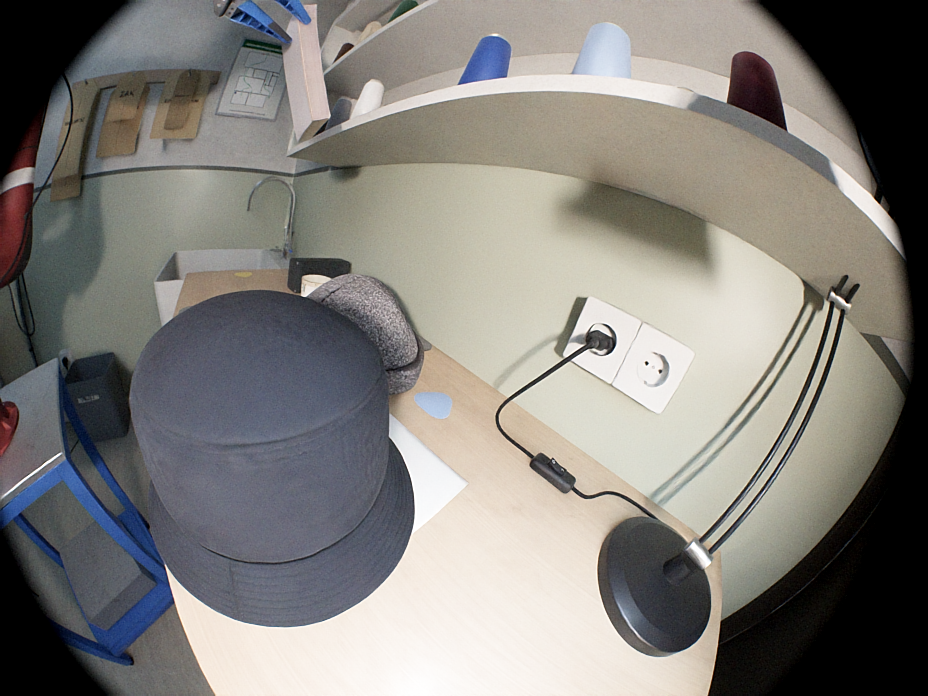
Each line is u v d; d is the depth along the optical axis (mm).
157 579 336
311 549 116
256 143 864
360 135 352
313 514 108
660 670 76
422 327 554
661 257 245
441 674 97
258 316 116
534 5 142
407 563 169
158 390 73
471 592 157
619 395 309
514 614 143
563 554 198
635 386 257
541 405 394
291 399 100
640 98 91
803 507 99
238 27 377
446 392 398
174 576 84
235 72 550
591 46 107
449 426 331
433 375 432
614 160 196
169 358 83
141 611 213
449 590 155
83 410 507
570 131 181
